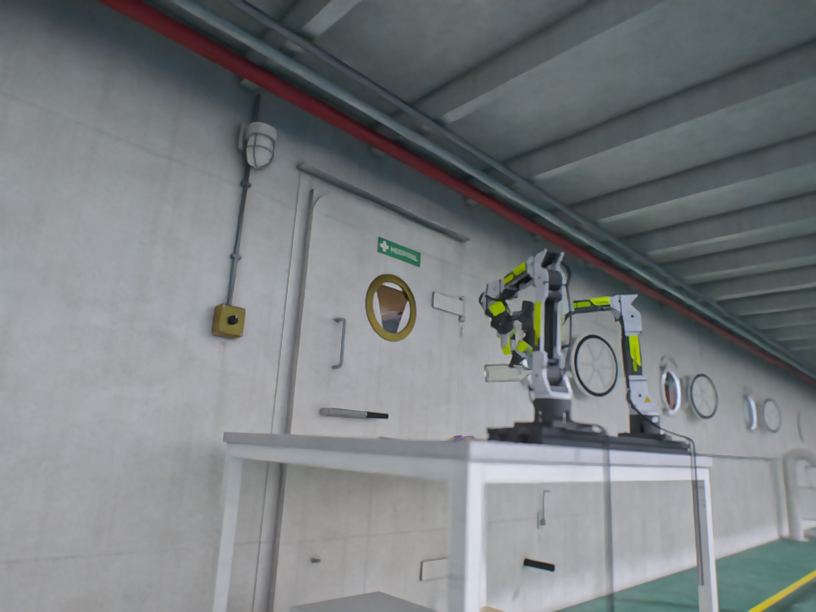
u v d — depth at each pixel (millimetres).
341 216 2398
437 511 2556
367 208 2515
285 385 2133
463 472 1023
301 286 2244
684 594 3709
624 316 1807
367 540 2250
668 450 1660
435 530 2529
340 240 2375
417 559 2426
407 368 2550
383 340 2469
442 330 2760
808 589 3997
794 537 6676
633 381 1757
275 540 2004
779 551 5723
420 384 2595
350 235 2420
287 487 2028
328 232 2335
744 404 6418
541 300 1448
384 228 2574
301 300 2221
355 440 1254
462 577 975
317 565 2069
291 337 2183
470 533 993
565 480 1236
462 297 2887
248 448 1619
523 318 1696
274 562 1980
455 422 2795
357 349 2356
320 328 2236
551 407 1343
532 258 1510
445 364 2739
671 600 3536
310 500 2089
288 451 1462
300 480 2071
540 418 1356
